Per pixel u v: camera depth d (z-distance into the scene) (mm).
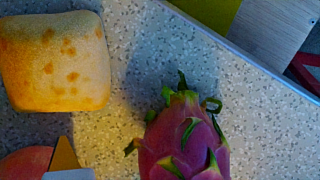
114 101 419
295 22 703
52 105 380
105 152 435
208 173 362
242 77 415
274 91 421
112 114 423
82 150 434
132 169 442
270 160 444
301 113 429
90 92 378
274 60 721
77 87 373
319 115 431
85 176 226
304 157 445
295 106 427
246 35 707
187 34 401
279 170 448
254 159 443
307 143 440
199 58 408
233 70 413
